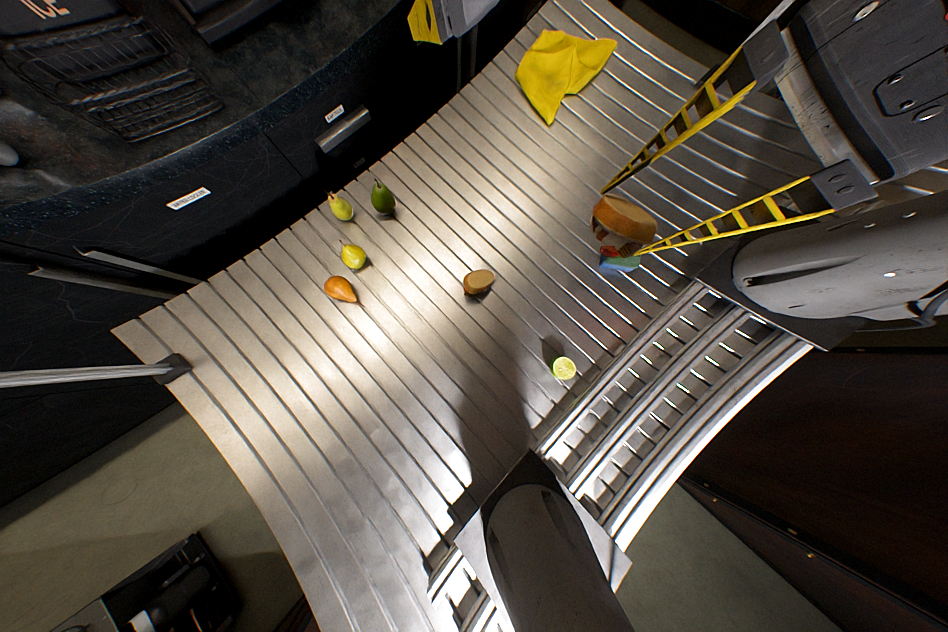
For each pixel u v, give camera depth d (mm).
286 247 662
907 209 475
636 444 551
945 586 706
